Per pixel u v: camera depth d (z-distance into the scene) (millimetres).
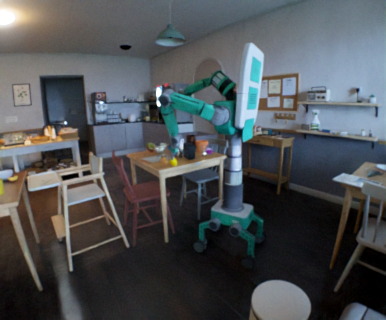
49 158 4096
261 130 3353
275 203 2636
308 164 2799
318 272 1447
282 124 3034
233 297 1301
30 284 1311
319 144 2635
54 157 3976
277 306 783
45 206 2596
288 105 2893
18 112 4284
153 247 1848
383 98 1945
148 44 4566
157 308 1226
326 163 2593
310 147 2742
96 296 1291
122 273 1524
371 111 2073
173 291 1365
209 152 2183
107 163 4734
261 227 1796
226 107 1392
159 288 1390
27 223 2153
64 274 1465
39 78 4505
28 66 4234
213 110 1295
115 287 1383
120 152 5481
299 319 710
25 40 3339
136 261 1663
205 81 1756
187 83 4595
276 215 2341
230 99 1552
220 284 1419
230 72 3675
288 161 2964
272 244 1837
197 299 1296
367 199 1040
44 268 1501
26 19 2507
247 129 1529
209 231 2088
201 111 1323
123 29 3527
